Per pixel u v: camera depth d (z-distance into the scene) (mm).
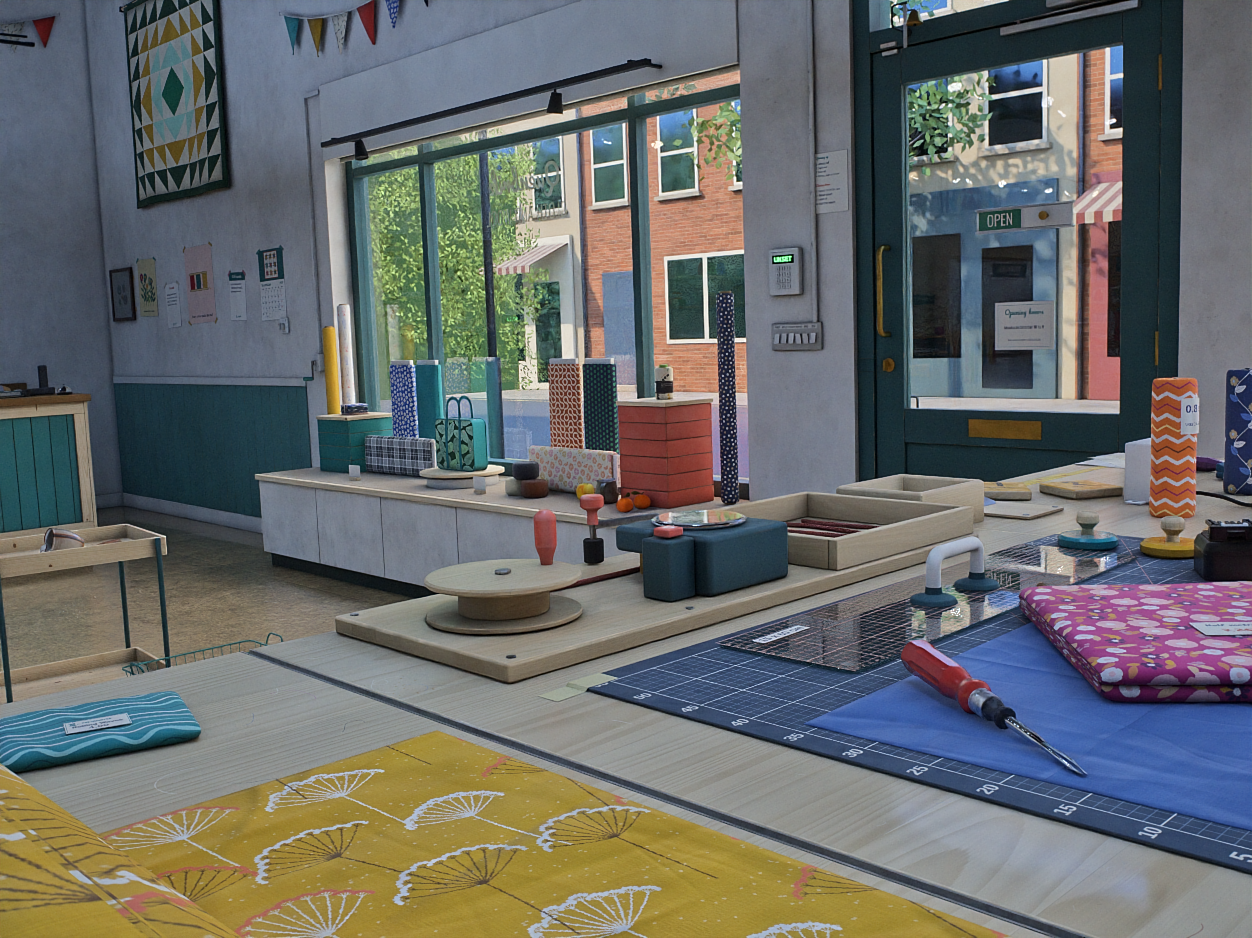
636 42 4904
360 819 737
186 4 7609
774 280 4513
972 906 610
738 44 4548
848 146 4249
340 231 6795
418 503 5451
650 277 5277
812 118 4325
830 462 4455
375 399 6943
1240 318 3382
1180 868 633
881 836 688
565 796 762
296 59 6797
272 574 6317
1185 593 1113
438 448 5804
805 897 616
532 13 5349
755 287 4617
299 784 798
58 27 8708
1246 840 656
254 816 746
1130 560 1409
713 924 592
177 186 7948
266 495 6474
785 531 1302
